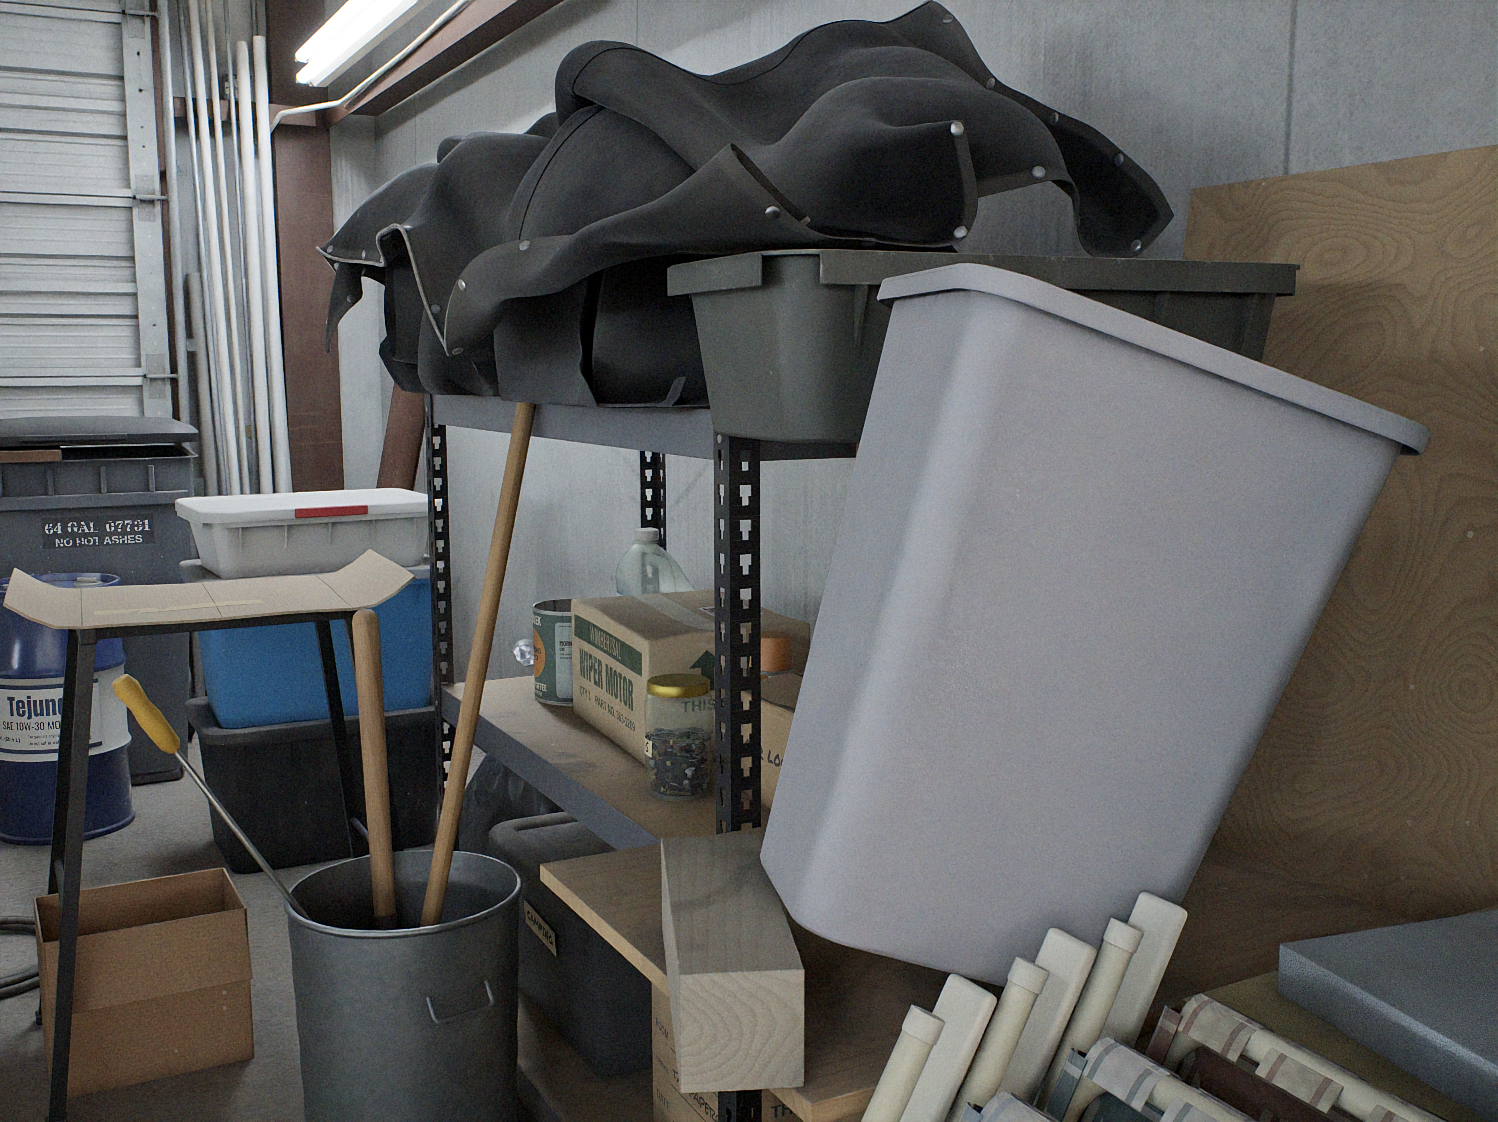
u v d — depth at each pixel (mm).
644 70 1664
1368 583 1596
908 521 1057
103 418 4282
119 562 4314
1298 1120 922
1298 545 1079
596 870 1493
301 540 3631
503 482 2110
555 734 2352
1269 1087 948
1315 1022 1075
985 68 1870
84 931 2769
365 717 2272
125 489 4286
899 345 1180
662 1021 2169
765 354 1342
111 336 5095
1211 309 1468
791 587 2907
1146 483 1051
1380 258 1607
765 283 1316
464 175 1959
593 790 2044
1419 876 1519
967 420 1027
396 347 2390
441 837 2124
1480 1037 963
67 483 4216
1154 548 1062
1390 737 1560
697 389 1761
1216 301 1468
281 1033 2804
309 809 3717
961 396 1029
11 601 2386
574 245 1488
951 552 1039
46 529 4214
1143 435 1043
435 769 3863
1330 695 1631
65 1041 2447
